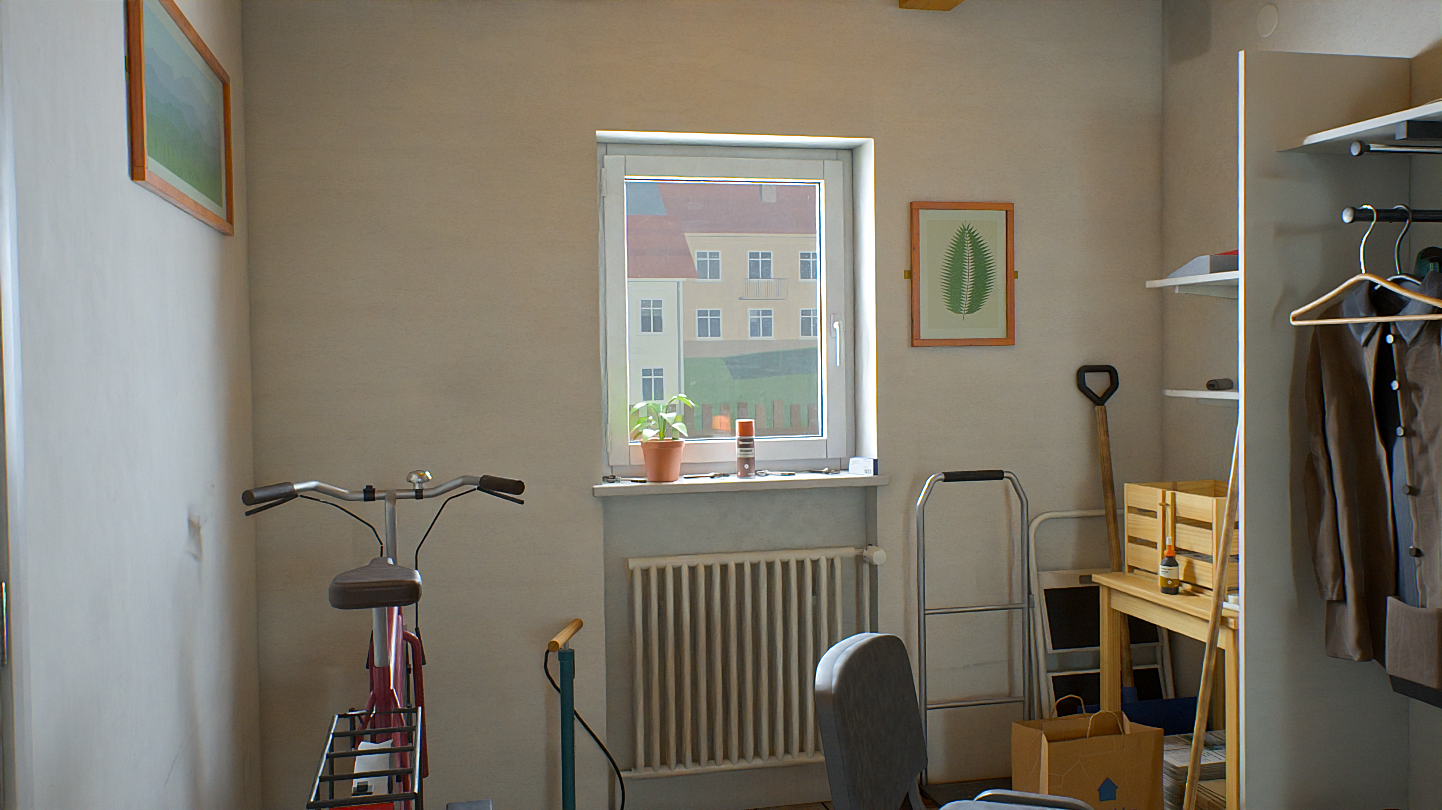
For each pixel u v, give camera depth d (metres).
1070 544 3.651
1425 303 2.296
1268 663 2.687
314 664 3.162
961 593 3.574
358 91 3.149
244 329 3.005
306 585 3.152
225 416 2.713
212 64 2.547
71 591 1.565
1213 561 2.919
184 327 2.294
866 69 3.464
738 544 3.518
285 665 3.145
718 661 3.394
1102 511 3.650
